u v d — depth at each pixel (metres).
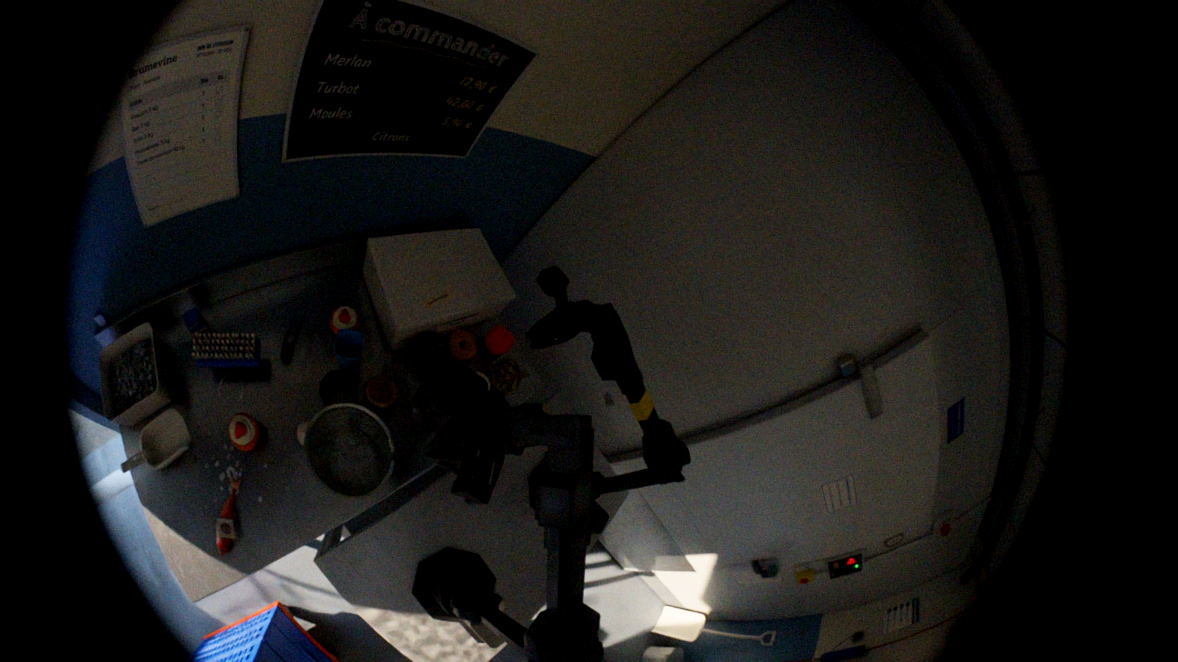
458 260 0.743
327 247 0.538
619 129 0.867
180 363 0.223
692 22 0.450
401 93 0.351
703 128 0.740
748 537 0.954
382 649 0.535
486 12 0.286
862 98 0.380
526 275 1.356
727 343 0.919
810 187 0.611
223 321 0.342
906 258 0.459
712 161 0.765
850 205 0.546
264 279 0.436
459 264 0.739
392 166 0.505
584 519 0.253
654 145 0.852
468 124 0.523
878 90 0.324
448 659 0.321
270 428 0.358
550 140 0.752
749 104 0.623
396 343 0.609
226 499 0.209
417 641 0.319
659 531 1.261
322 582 0.592
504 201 0.934
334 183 0.428
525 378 0.874
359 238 0.605
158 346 0.159
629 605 1.428
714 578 1.239
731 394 0.955
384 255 0.596
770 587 1.001
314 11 0.117
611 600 1.388
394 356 0.637
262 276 0.425
